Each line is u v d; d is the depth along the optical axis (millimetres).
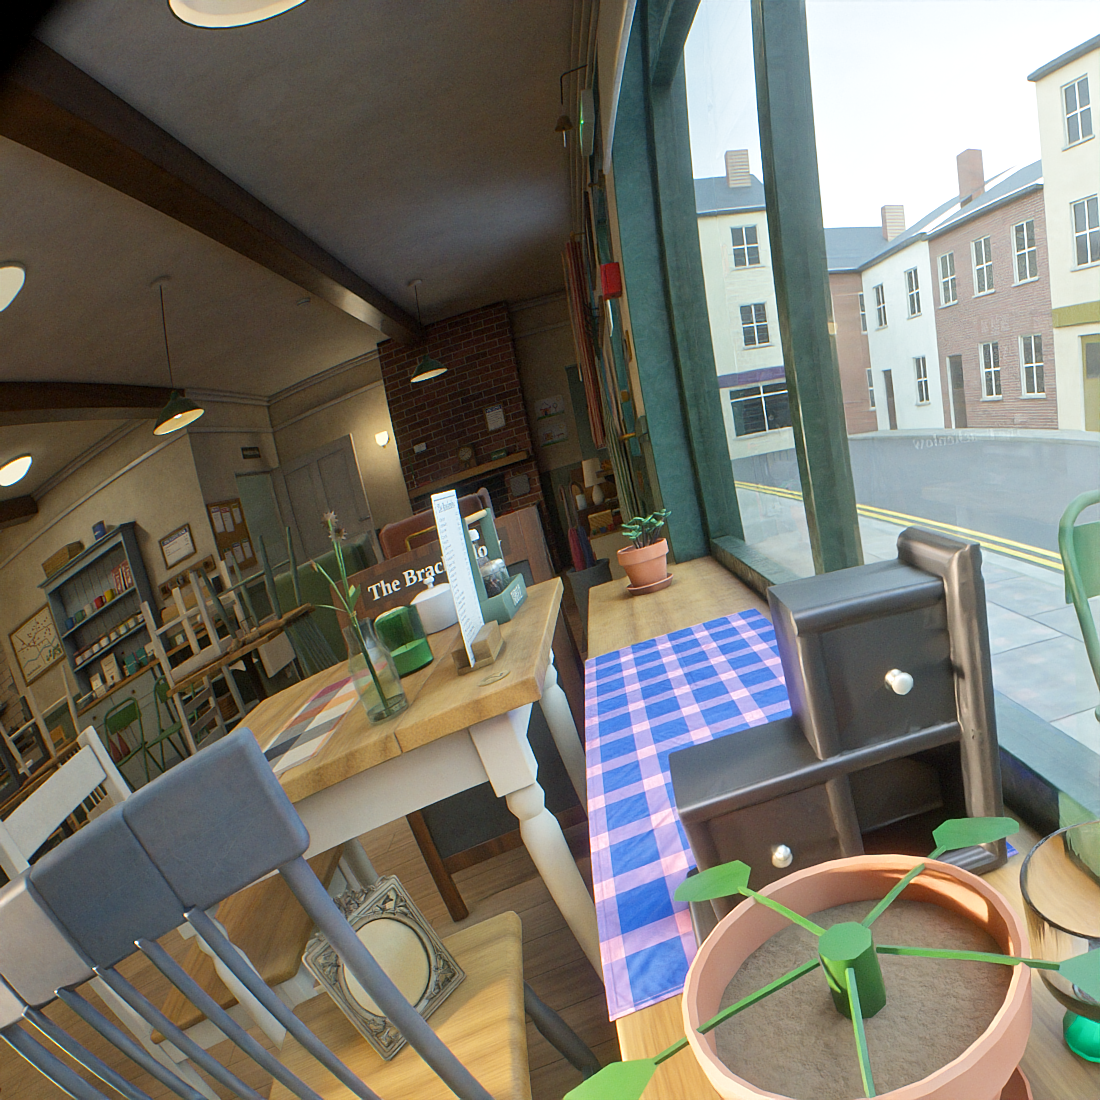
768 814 431
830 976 259
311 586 2682
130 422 1874
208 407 2512
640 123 1034
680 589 1414
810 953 302
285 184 1093
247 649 1947
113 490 2006
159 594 2618
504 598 865
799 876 313
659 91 977
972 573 399
